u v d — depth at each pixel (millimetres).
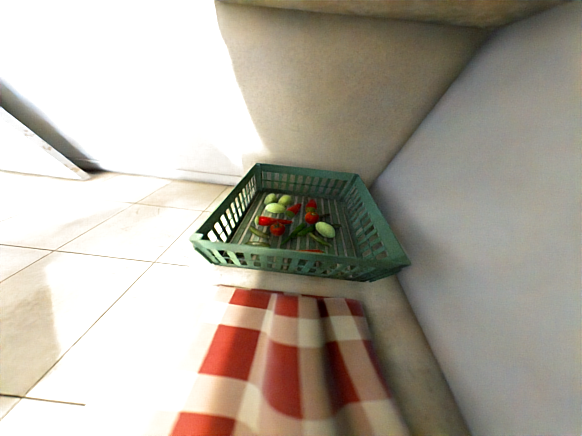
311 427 160
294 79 379
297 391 178
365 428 182
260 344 252
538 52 225
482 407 210
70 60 494
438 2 233
